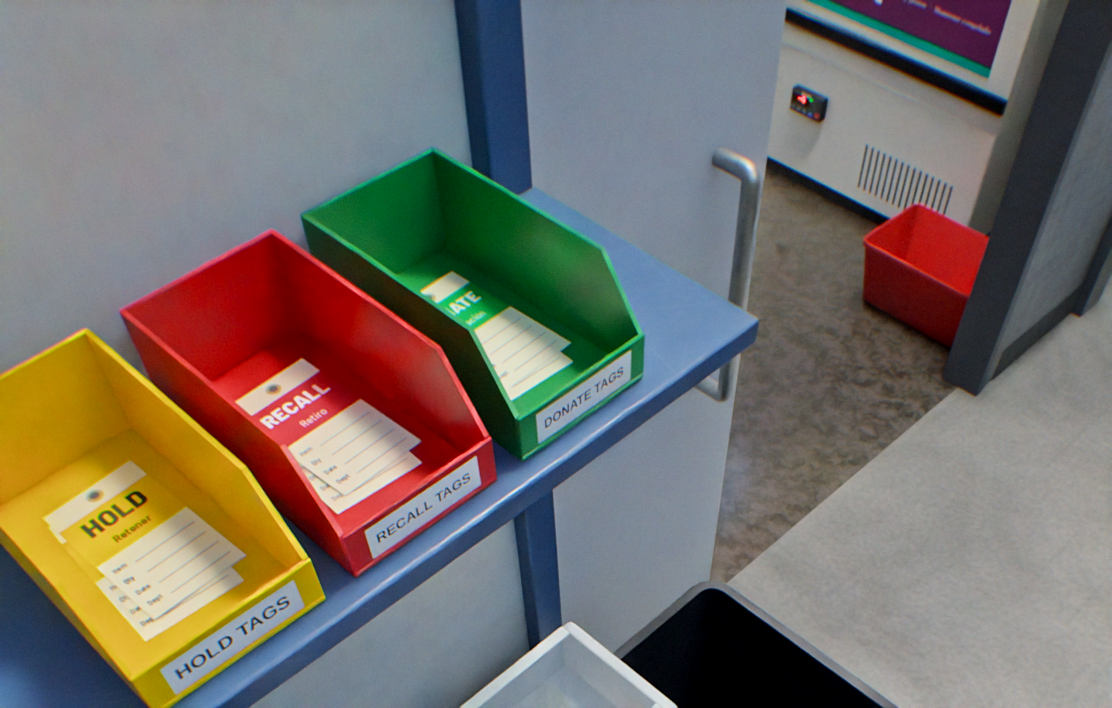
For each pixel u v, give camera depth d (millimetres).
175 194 582
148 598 544
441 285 685
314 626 542
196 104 558
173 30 525
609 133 1097
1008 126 2784
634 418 639
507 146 716
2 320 553
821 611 2449
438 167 656
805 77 3071
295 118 607
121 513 576
